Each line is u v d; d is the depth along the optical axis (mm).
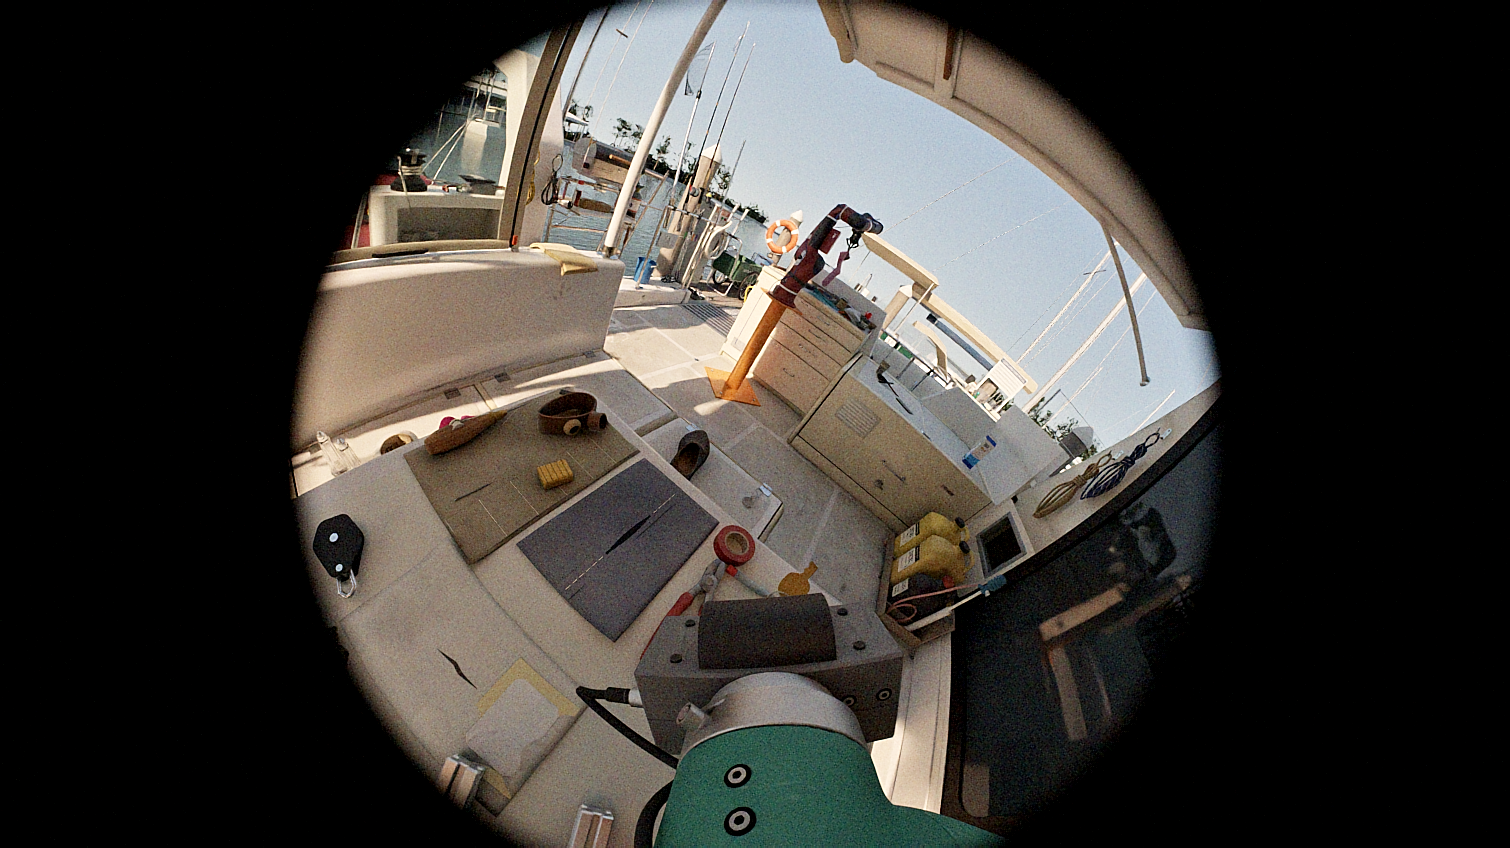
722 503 862
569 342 916
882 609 1337
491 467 328
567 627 265
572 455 412
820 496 1886
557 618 266
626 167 1359
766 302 2197
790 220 4380
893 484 1893
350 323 297
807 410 2429
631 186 710
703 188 2184
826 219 1492
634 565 353
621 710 234
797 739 72
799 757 65
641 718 237
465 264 464
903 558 1548
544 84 334
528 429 398
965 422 2339
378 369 400
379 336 369
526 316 702
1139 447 796
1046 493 1283
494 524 287
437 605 200
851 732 81
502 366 733
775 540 1457
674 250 3008
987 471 1936
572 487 379
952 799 574
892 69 817
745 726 79
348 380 342
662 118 587
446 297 466
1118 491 848
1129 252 752
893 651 117
